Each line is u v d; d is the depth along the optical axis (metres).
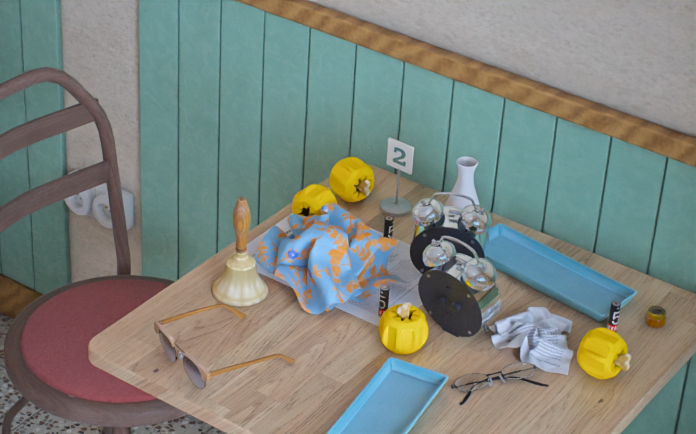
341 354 2.438
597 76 2.618
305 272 2.575
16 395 3.500
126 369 2.381
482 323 2.438
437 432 2.304
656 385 2.421
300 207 2.676
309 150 3.009
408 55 2.775
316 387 2.371
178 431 3.434
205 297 2.536
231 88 3.055
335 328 2.489
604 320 2.544
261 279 2.563
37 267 3.598
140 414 2.754
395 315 2.433
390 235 2.664
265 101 3.020
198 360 2.407
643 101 2.589
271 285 2.572
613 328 2.511
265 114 3.034
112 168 3.029
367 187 2.744
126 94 3.238
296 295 2.553
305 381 2.381
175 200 3.263
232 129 3.096
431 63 2.754
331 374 2.398
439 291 2.457
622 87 2.600
